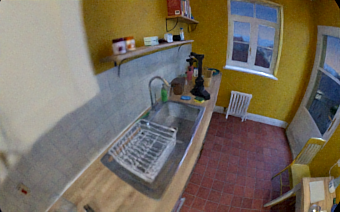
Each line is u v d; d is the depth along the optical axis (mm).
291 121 1452
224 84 2045
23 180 166
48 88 188
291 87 1304
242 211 787
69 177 466
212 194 1081
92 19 447
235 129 1935
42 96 175
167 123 1191
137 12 714
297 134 1160
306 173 504
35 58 134
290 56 1087
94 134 646
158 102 1220
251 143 1605
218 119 2224
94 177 544
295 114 1343
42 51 146
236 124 2038
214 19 1493
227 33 1527
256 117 1985
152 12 857
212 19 1508
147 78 1044
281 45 1115
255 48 1515
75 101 265
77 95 268
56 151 405
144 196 473
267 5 943
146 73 1014
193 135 807
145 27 848
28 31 88
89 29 459
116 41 532
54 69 192
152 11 852
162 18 1013
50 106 196
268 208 667
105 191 478
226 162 1429
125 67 780
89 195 437
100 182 522
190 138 788
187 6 1076
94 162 639
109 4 491
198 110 1087
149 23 874
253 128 1874
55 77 201
